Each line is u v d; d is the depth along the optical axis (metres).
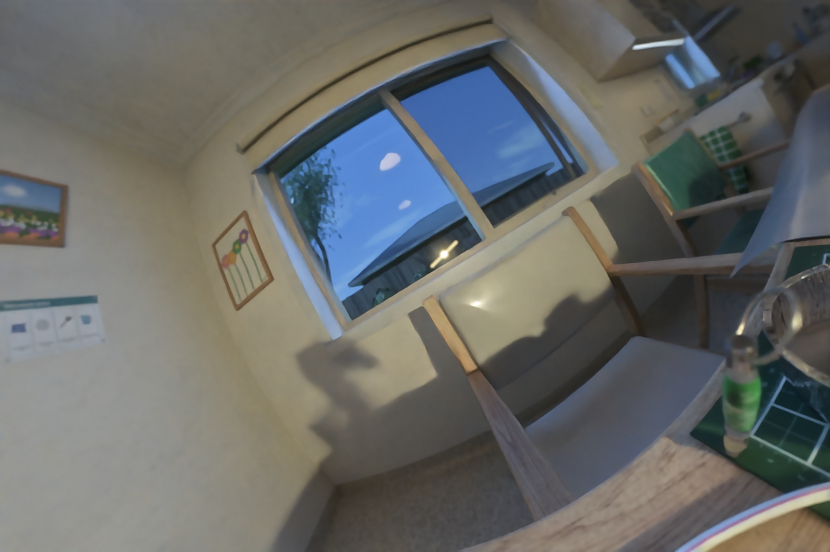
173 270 0.695
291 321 0.860
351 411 0.846
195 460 0.411
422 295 0.801
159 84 0.462
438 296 0.815
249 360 0.884
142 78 0.379
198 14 0.338
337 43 0.838
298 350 0.860
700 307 0.374
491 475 0.639
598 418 0.290
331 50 0.841
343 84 0.810
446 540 0.448
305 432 0.867
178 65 0.462
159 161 0.735
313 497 0.705
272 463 0.670
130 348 0.394
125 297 0.434
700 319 0.382
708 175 0.335
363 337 0.819
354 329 0.821
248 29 0.539
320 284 0.974
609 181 0.733
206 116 0.799
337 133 1.539
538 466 0.159
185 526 0.245
